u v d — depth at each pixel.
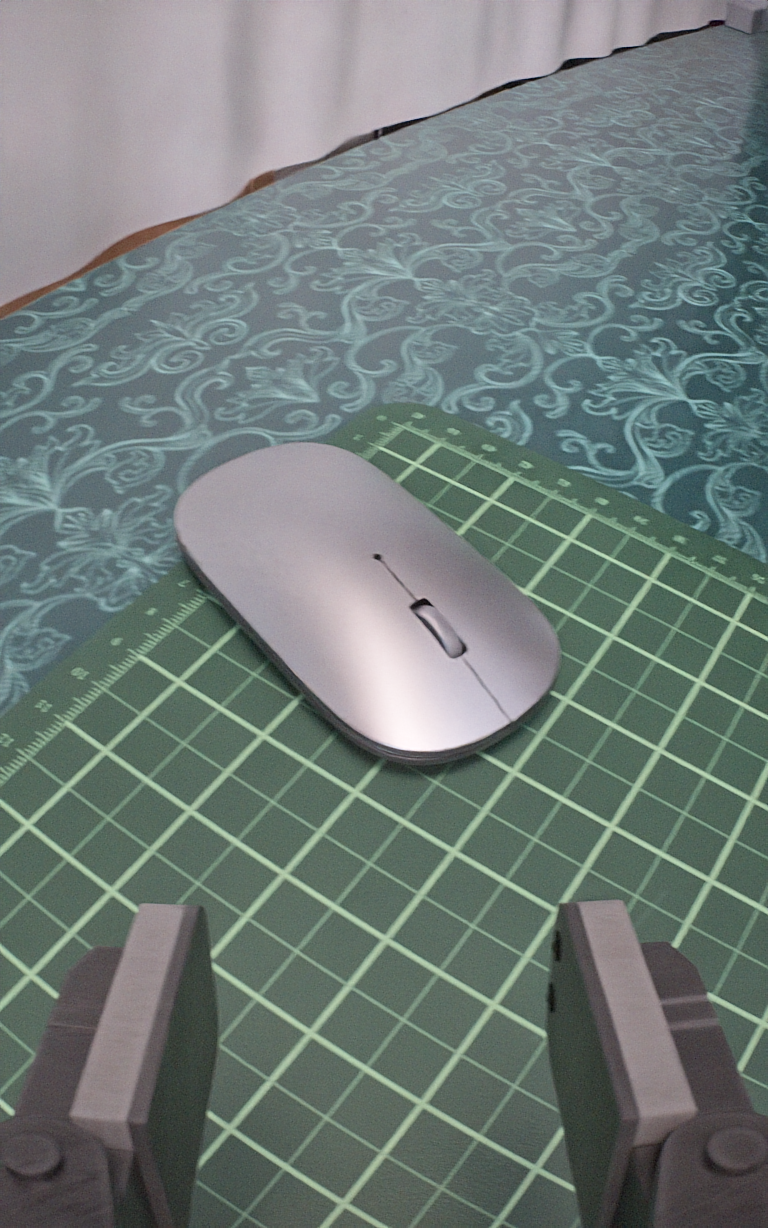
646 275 0.404
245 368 0.337
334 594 0.237
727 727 0.244
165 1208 0.079
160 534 0.281
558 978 0.110
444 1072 0.182
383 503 0.258
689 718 0.245
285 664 0.236
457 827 0.221
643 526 0.292
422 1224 0.160
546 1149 0.172
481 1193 0.165
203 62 0.368
